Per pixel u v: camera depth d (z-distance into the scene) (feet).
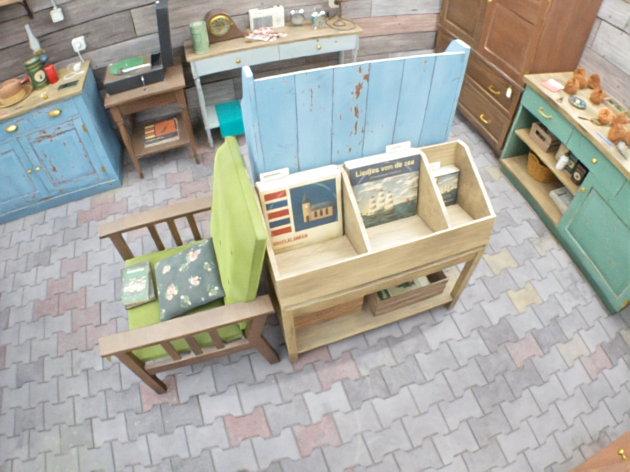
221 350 5.472
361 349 6.531
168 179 9.206
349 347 6.552
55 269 7.527
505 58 7.985
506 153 8.930
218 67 8.176
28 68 6.597
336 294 5.094
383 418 5.769
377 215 5.561
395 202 5.527
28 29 6.707
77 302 7.040
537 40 6.856
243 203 4.403
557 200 8.028
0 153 7.085
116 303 7.057
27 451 5.124
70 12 6.855
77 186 8.574
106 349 4.482
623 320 6.594
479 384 6.042
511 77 8.001
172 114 9.776
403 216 5.734
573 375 5.991
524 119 8.188
